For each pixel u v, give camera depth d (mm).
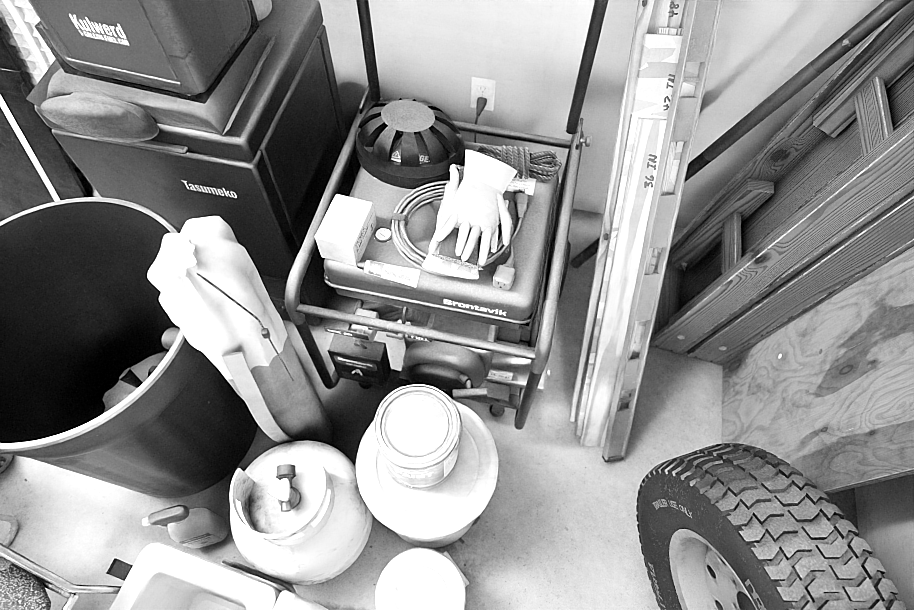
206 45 1120
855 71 1282
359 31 1715
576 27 1560
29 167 1665
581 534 1634
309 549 1304
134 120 1148
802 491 1100
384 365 1585
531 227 1361
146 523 1383
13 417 1352
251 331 1052
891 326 1262
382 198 1398
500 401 1694
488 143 1984
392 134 1339
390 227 1358
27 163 1654
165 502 1666
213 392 1381
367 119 1391
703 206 2017
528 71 1709
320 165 1630
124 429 1153
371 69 1430
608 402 1663
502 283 1256
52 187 1706
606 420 1694
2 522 1636
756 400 1651
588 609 1546
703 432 1774
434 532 1281
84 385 1641
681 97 1262
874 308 1324
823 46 1458
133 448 1240
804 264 1402
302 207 1562
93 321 1583
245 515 1295
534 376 1303
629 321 1512
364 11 1299
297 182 1498
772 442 1533
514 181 1425
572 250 2082
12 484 1685
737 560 1064
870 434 1235
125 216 1330
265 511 1326
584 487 1695
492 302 1286
